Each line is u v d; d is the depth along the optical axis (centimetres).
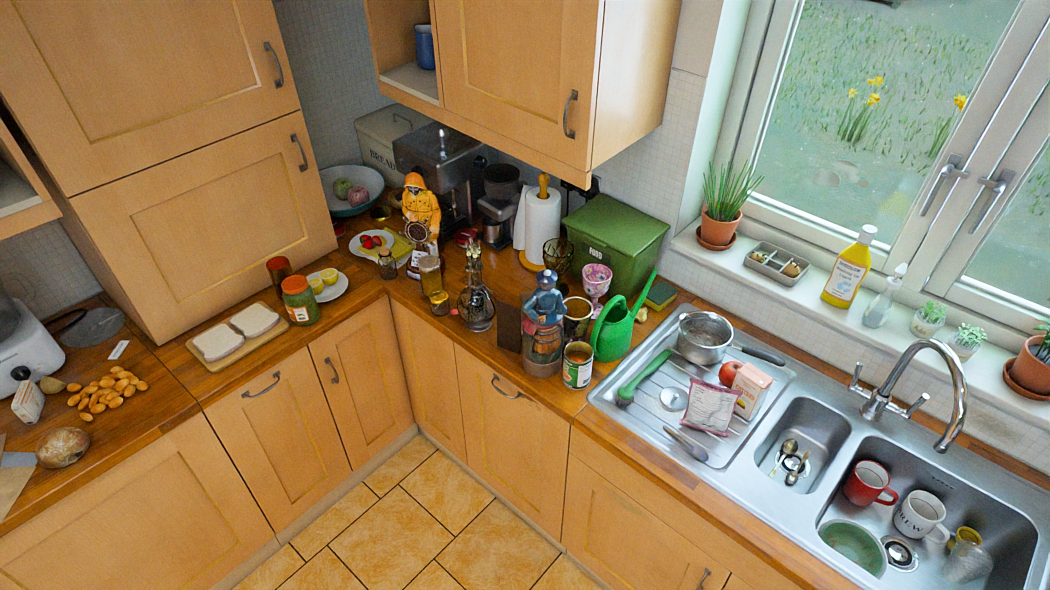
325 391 196.2
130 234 151.8
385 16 176.3
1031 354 136.5
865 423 154.8
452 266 198.3
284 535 221.5
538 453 185.9
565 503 189.8
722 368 160.3
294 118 170.4
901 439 151.5
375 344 204.8
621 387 158.7
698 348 164.9
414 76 182.6
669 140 166.8
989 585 142.1
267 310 179.1
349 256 201.6
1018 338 148.7
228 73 152.3
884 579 144.0
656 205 181.6
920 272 155.8
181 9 138.4
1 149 137.0
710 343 174.0
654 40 143.2
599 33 126.1
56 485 141.3
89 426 152.9
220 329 173.4
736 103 165.0
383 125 224.0
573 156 147.5
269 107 163.5
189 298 172.2
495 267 198.1
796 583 129.5
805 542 132.2
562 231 212.4
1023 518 138.2
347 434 215.4
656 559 170.6
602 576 199.8
